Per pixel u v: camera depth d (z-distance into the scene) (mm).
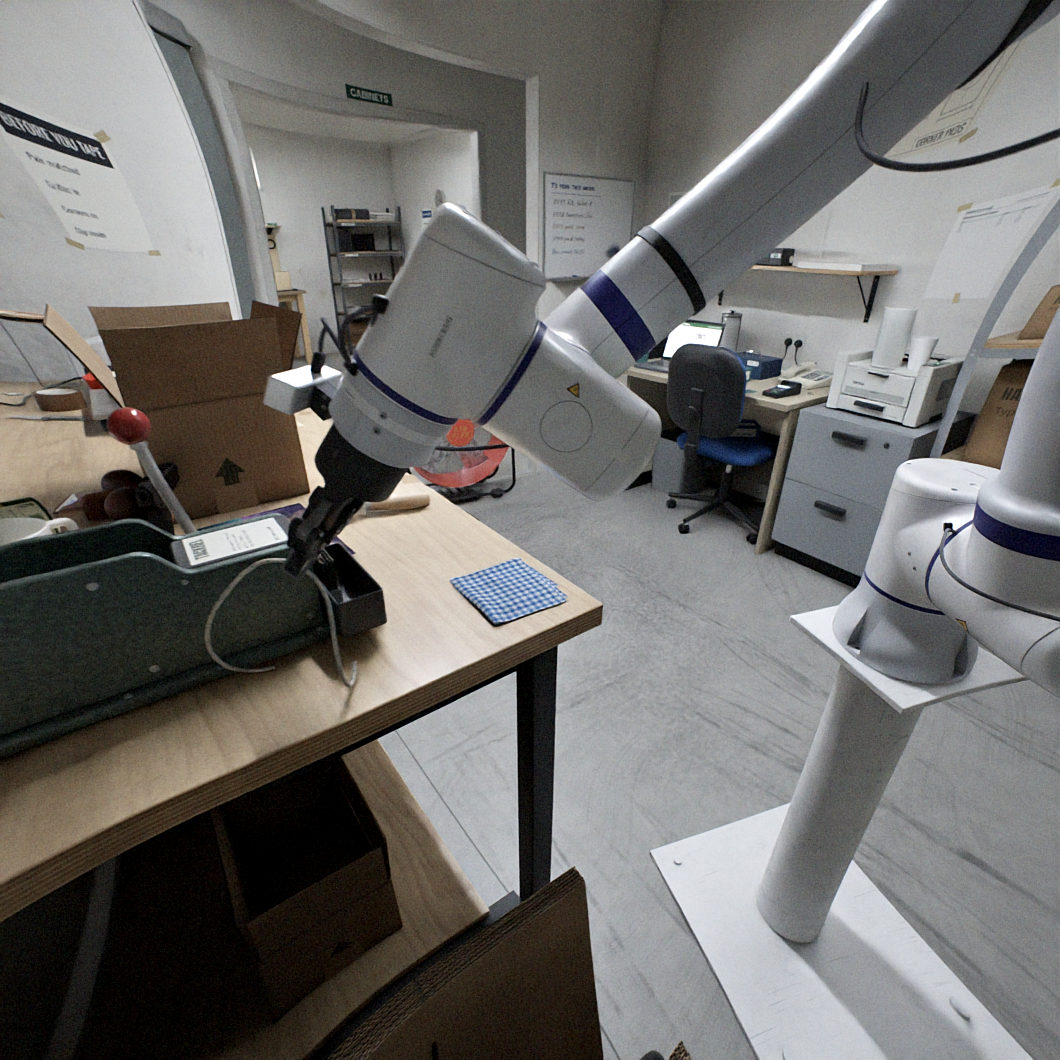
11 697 516
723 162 525
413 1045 627
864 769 922
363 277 7633
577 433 454
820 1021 1083
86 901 1088
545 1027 775
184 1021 941
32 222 1960
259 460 1009
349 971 969
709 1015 1083
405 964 978
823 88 486
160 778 503
